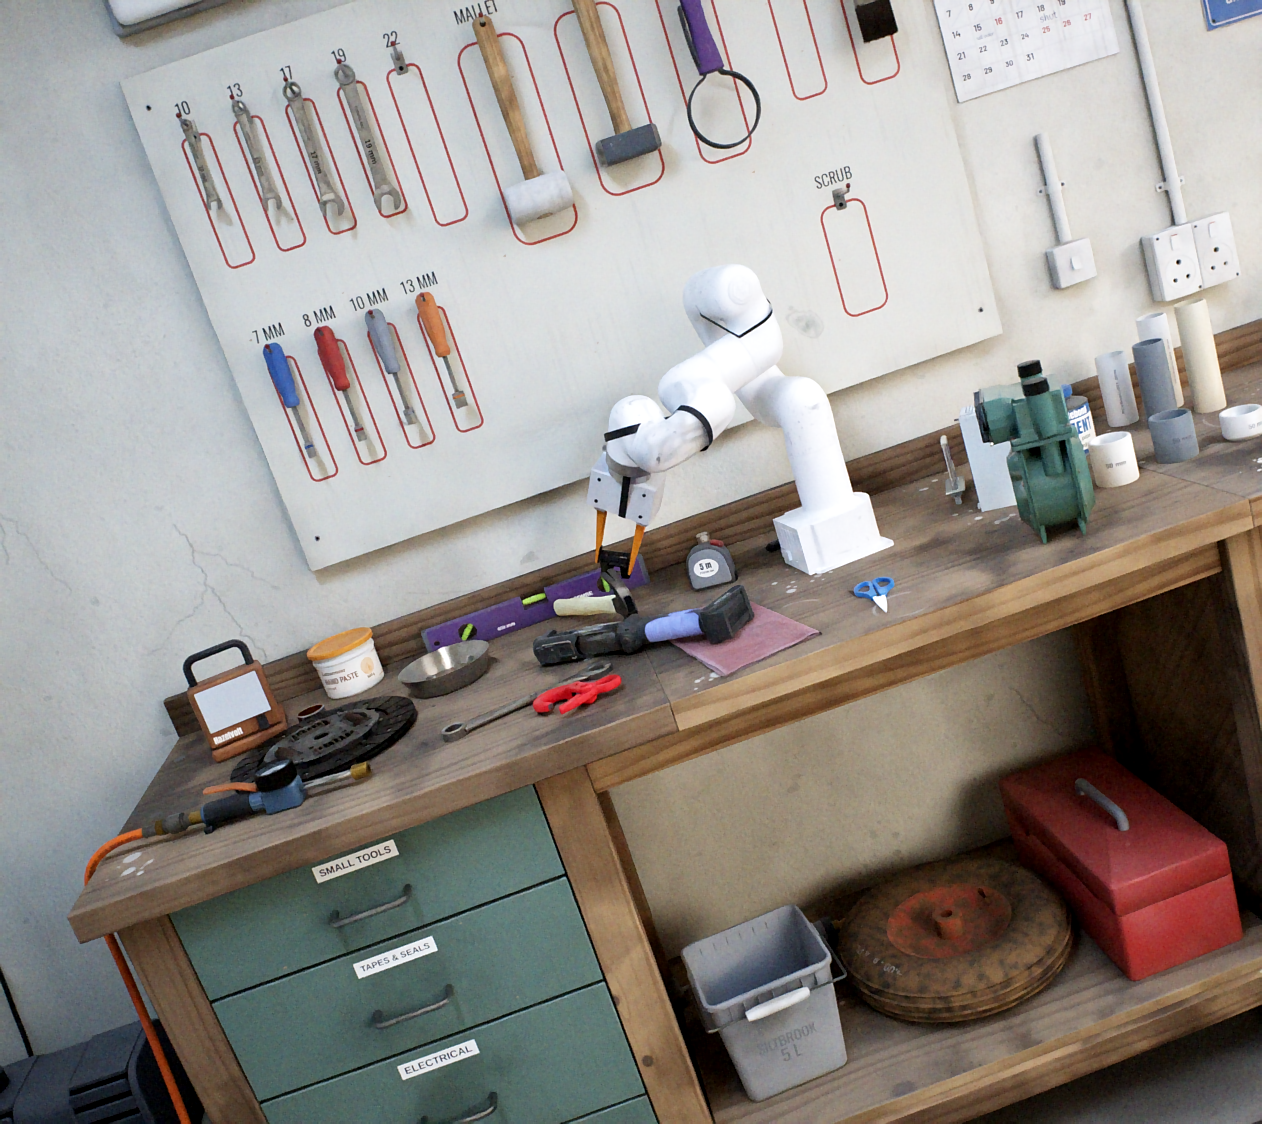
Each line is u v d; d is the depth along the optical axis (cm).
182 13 187.6
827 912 231.8
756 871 235.4
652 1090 173.1
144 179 194.8
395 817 155.1
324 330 195.6
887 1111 181.2
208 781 185.6
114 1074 185.1
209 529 208.3
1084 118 211.3
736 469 217.4
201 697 189.5
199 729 213.5
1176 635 200.5
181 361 201.7
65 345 198.9
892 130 204.4
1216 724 197.0
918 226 208.5
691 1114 174.8
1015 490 166.8
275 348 195.4
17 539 204.6
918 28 201.3
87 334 198.9
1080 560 159.0
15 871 217.2
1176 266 214.8
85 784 215.3
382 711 187.1
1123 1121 185.8
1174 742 214.7
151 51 190.7
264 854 154.0
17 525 204.1
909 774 234.8
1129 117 212.2
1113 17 208.1
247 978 161.7
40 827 216.0
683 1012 216.9
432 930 163.5
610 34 195.6
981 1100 181.1
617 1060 171.3
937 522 192.5
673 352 208.0
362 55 191.7
